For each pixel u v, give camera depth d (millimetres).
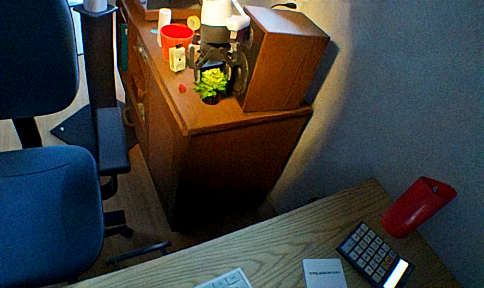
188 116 767
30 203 743
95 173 867
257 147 957
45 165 839
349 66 801
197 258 504
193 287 466
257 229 572
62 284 1004
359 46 754
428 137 634
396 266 557
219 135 818
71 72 738
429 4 560
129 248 1179
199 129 751
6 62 661
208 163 895
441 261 606
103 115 786
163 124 927
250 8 729
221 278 475
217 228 1346
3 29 610
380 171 780
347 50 794
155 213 1324
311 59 755
